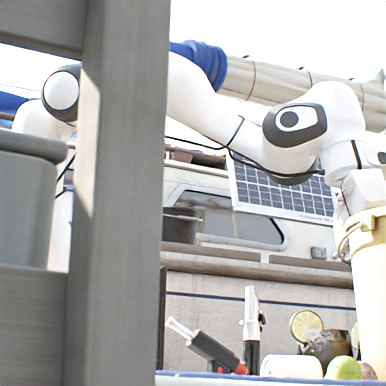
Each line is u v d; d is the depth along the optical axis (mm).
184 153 4714
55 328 712
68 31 767
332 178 1598
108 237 703
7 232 758
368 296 1274
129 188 720
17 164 771
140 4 758
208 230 4519
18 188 768
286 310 4051
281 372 1270
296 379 960
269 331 3999
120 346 691
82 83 757
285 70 6105
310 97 1637
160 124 746
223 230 4565
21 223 765
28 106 1758
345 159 1569
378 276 1257
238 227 4619
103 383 678
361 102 6376
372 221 1259
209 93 1711
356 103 1631
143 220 721
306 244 4797
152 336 706
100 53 735
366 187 1483
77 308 698
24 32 746
